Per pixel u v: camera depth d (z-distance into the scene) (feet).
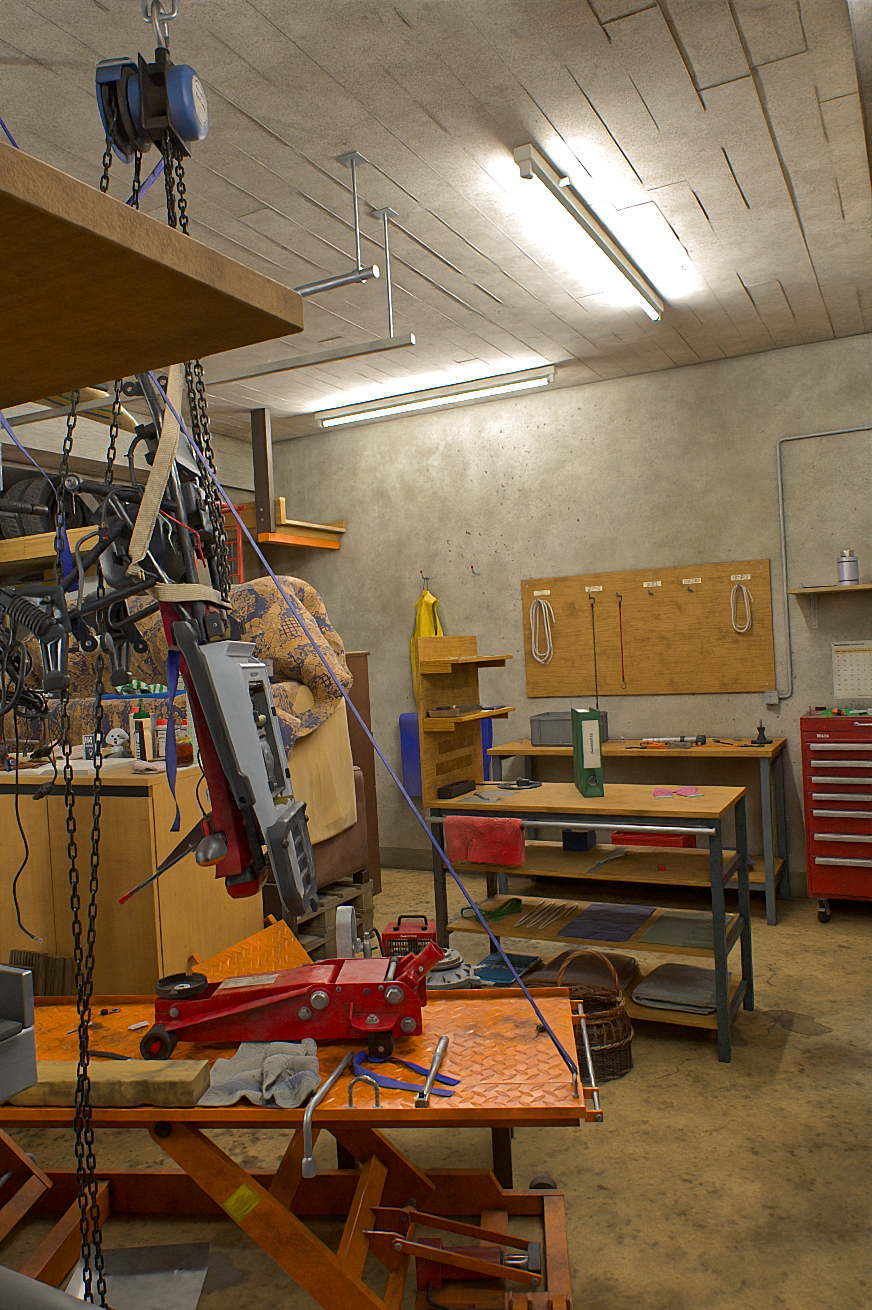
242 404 17.634
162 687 14.037
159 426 6.059
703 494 16.538
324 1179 7.611
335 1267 5.842
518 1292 6.317
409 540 19.372
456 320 13.688
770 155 9.297
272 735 6.716
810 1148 8.229
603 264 11.884
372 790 16.664
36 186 0.655
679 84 8.008
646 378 16.948
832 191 10.139
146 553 5.936
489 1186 7.494
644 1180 7.899
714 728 16.576
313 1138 7.073
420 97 8.023
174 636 5.943
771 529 16.017
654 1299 6.440
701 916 11.412
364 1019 6.578
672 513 16.807
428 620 18.913
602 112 8.394
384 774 19.834
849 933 13.983
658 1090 9.477
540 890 17.435
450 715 11.469
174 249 0.778
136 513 6.072
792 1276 6.582
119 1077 5.993
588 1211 7.508
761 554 16.107
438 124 8.465
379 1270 6.915
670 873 10.495
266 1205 5.876
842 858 14.204
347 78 7.696
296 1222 5.893
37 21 6.758
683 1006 10.496
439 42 7.287
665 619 16.882
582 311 13.571
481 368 16.147
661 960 13.305
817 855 14.374
